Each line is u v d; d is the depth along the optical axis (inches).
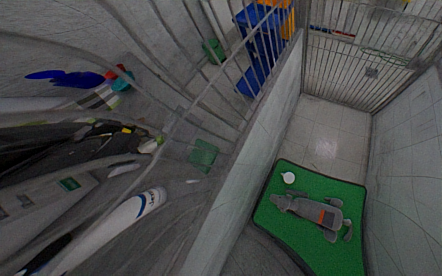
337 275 25.86
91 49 31.83
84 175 18.55
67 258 11.84
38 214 15.85
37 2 26.45
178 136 24.43
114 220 13.17
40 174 12.11
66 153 12.61
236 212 22.52
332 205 32.69
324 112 65.01
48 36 27.67
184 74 71.99
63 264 11.78
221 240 18.43
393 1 28.12
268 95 26.48
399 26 76.34
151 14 48.72
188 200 16.72
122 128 20.71
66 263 11.85
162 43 56.59
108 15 33.52
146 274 9.21
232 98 69.76
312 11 91.68
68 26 28.73
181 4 61.74
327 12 88.22
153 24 50.59
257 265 25.23
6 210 15.69
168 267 10.93
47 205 16.04
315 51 93.00
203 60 83.90
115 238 6.79
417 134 29.07
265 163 37.56
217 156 22.81
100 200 17.20
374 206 30.86
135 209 14.00
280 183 40.29
